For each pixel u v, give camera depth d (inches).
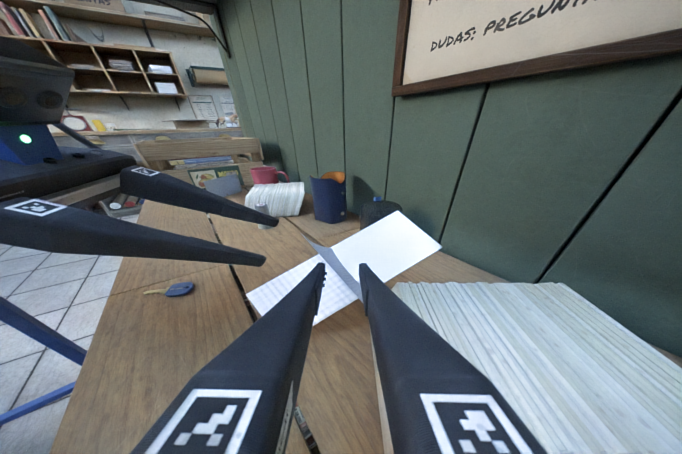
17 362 30.98
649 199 7.29
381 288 3.87
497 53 8.60
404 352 2.17
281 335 2.44
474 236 12.80
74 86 70.69
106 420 6.61
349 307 10.49
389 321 2.75
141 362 8.25
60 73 4.44
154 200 7.21
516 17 7.83
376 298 3.46
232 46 31.83
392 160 15.61
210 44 87.41
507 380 5.06
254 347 2.23
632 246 7.99
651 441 4.05
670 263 7.45
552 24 7.24
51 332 20.43
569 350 5.72
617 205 7.91
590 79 7.33
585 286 9.53
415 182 14.73
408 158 14.44
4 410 25.57
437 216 14.34
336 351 8.45
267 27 22.21
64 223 4.18
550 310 6.96
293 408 2.23
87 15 67.82
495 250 12.11
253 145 30.61
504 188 10.60
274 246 16.16
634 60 6.55
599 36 6.61
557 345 5.82
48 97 4.52
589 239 8.85
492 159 10.55
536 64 7.72
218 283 12.40
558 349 5.71
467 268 13.06
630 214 7.74
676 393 4.73
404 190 15.78
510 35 8.12
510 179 10.26
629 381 5.02
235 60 32.86
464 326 6.50
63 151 5.75
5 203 4.04
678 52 5.81
